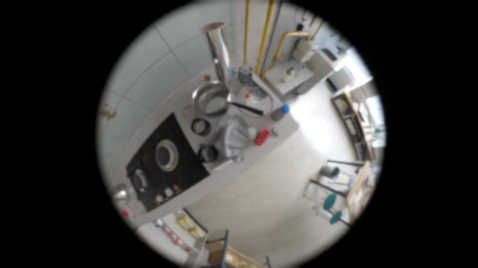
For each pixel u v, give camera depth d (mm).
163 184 378
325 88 1398
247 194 1177
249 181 1201
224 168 402
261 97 439
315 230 1031
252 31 301
